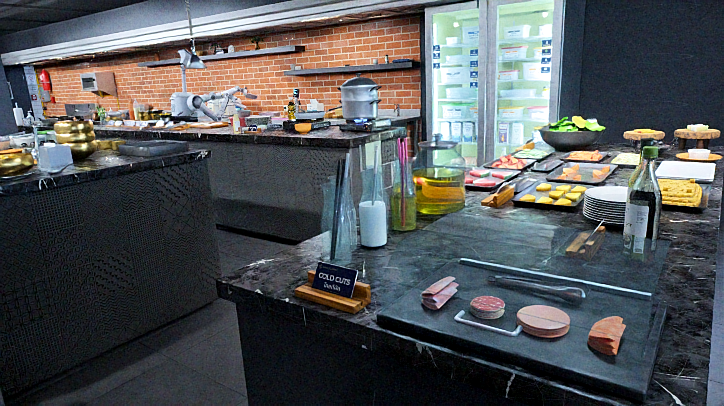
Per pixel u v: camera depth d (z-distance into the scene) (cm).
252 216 434.9
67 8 695.7
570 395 72.2
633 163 224.3
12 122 376.4
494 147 448.7
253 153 414.1
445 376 85.2
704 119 413.4
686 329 87.1
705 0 394.7
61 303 231.6
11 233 211.8
